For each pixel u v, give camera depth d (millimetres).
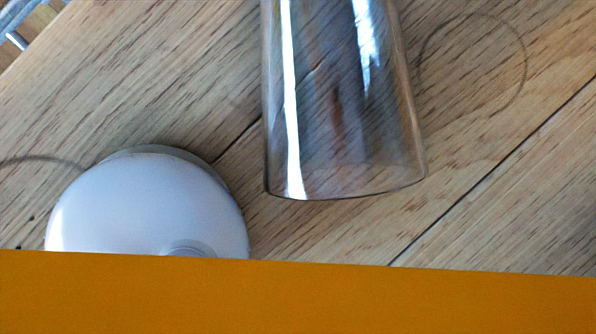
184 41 580
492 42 588
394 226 620
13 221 608
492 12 583
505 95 598
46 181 602
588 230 627
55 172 600
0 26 658
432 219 620
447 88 595
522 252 629
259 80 589
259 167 605
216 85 588
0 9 655
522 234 626
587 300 50
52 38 576
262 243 620
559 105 602
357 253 625
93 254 54
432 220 620
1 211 606
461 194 616
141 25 576
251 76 588
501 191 616
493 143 607
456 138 605
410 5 579
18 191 603
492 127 604
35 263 53
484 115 601
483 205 619
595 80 598
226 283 51
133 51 580
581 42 590
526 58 592
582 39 590
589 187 618
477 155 609
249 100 592
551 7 583
